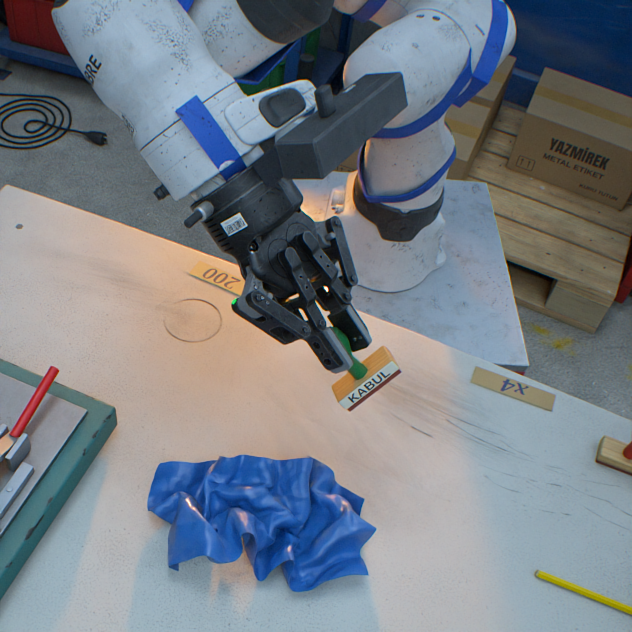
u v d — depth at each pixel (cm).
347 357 65.9
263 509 75.2
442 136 95.7
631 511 79.8
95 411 80.4
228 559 71.8
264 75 65.6
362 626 73.9
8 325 91.0
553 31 223.8
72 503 79.9
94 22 55.2
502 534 78.5
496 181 208.9
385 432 84.3
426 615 74.4
